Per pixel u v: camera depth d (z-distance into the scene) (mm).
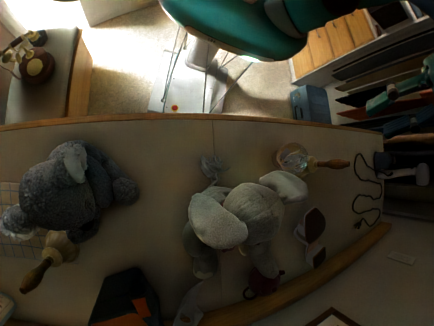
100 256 298
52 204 133
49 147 268
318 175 501
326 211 519
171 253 350
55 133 273
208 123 382
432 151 485
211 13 332
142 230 331
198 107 1073
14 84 506
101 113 1065
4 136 226
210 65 1103
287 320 333
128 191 267
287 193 241
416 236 494
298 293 398
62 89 611
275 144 442
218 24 344
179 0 312
